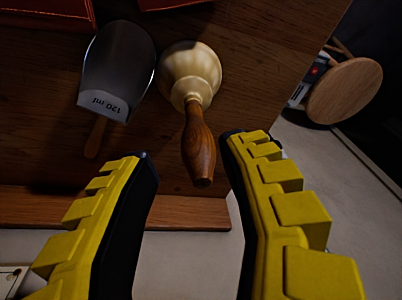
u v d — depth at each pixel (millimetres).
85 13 164
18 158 289
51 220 304
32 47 191
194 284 310
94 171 326
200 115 157
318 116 821
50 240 54
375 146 1191
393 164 1085
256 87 247
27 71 206
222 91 246
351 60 672
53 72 209
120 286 51
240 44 209
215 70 213
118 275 52
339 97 766
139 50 202
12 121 245
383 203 617
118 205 63
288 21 198
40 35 185
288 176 54
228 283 324
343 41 1045
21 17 167
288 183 54
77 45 194
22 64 201
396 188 687
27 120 247
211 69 206
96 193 69
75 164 310
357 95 768
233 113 272
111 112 211
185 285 306
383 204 613
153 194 88
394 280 417
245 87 245
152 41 195
